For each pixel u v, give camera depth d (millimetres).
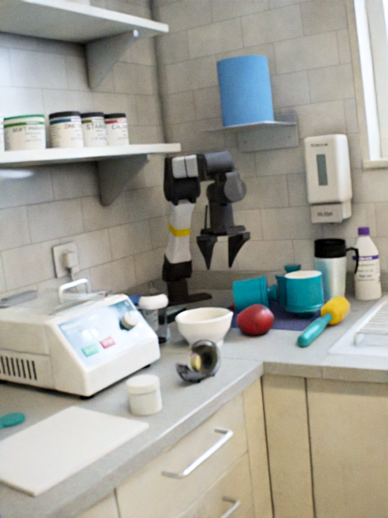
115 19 1434
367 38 1684
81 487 756
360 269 1598
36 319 1118
